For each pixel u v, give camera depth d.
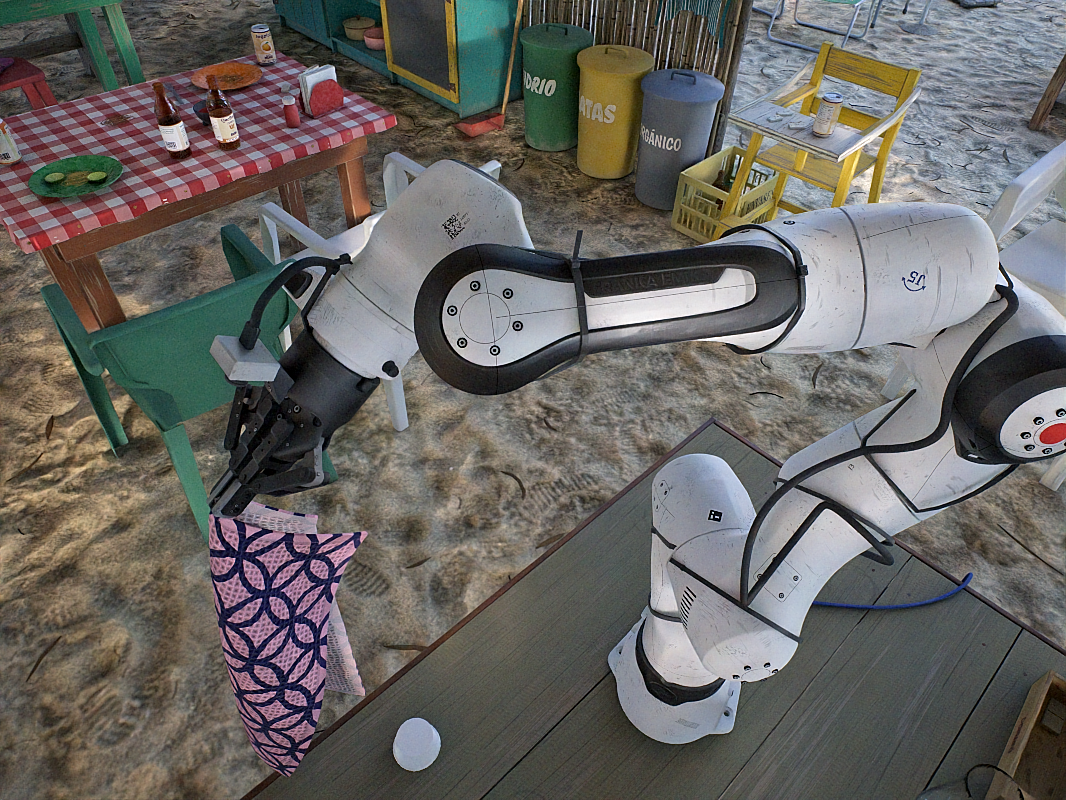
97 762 1.623
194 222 3.205
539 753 0.947
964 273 0.509
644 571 1.144
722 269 0.474
